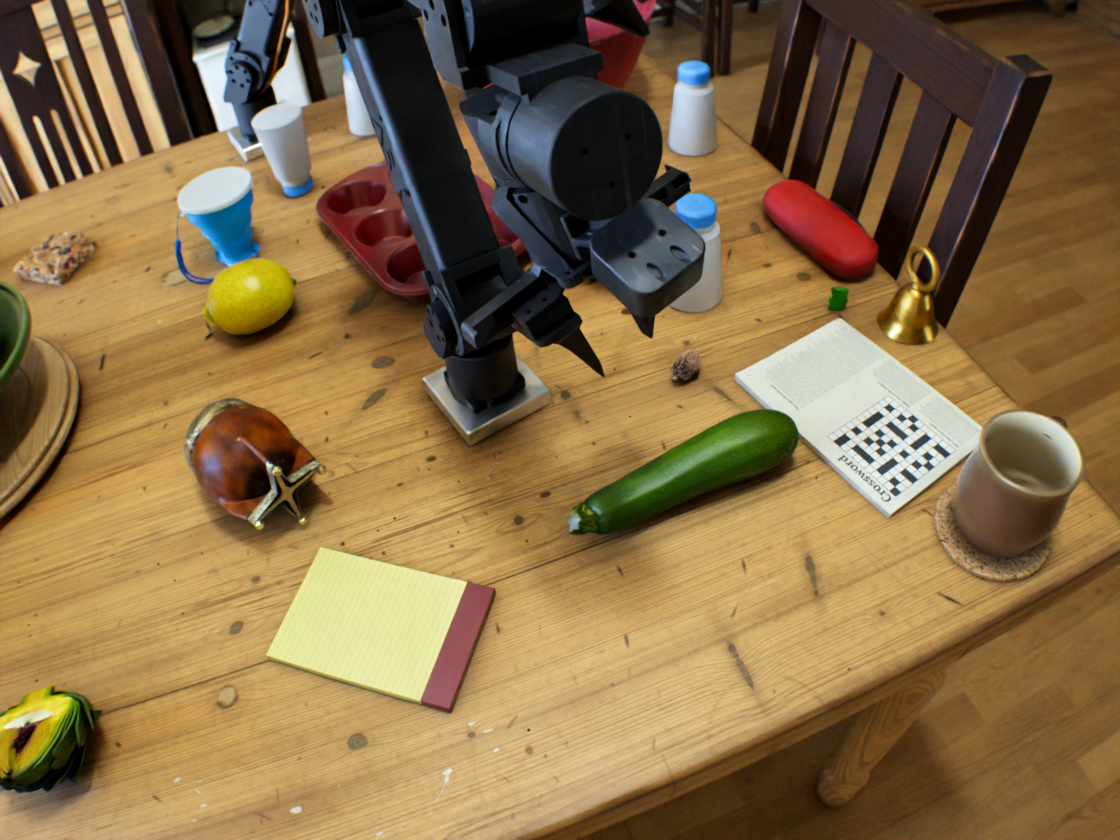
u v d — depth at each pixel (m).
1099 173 2.309
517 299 0.500
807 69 1.045
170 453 0.755
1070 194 2.235
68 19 1.065
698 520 0.670
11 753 0.504
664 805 1.231
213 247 0.974
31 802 0.532
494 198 0.466
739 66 2.825
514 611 0.627
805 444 0.713
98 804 0.532
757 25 3.069
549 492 0.699
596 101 0.363
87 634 0.628
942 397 0.732
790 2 0.991
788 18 1.003
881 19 0.846
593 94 0.363
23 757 0.493
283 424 0.686
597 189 0.388
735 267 0.877
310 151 1.108
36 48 1.069
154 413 0.792
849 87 2.695
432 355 0.817
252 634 0.624
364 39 0.579
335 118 1.168
